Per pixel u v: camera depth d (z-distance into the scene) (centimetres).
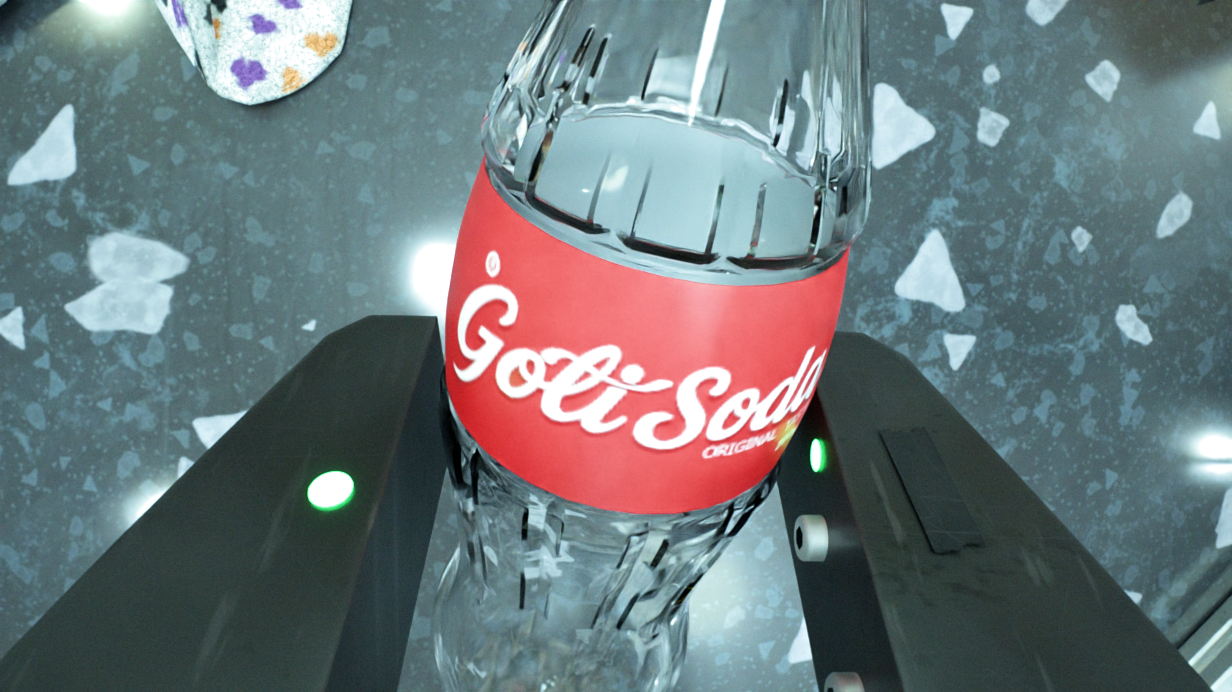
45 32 25.9
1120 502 32.1
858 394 9.6
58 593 27.4
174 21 24.1
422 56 27.6
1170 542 32.6
